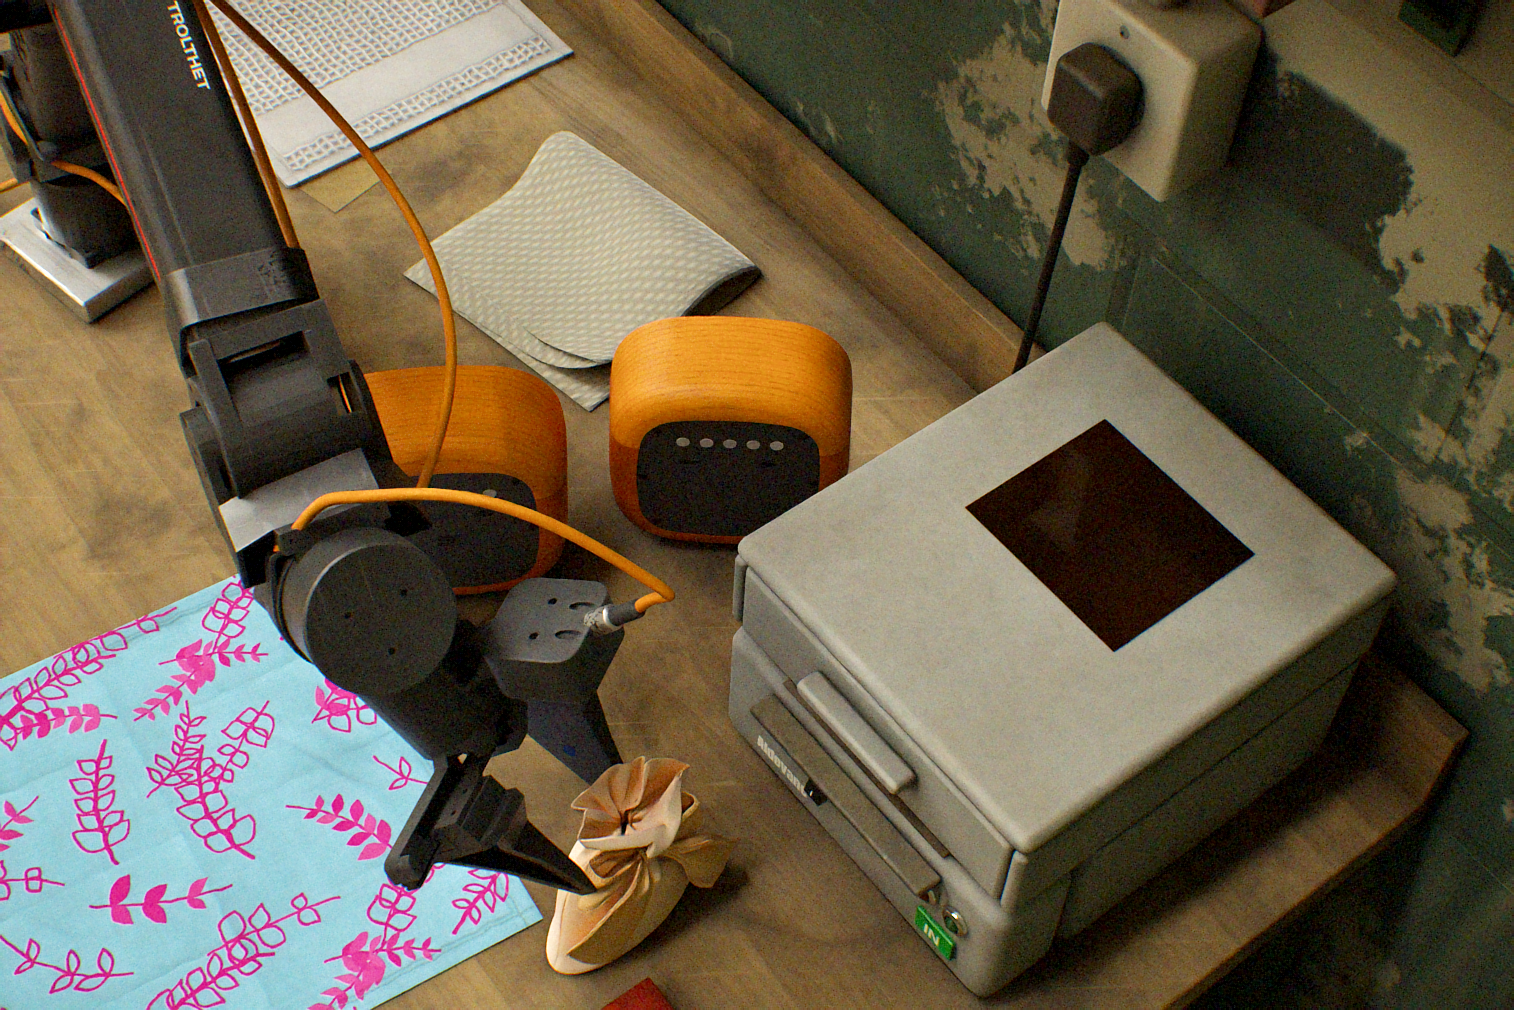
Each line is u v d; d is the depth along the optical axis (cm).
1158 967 107.9
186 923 107.3
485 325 131.0
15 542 120.8
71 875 108.6
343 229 135.9
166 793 111.5
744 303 133.4
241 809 111.2
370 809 111.5
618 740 114.6
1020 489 104.9
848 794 103.6
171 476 123.9
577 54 146.3
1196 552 103.0
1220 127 101.5
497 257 134.2
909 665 98.6
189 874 108.8
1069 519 103.9
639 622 119.1
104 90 90.4
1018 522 103.7
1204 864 111.4
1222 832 112.6
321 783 112.3
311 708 115.0
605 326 130.4
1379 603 103.3
